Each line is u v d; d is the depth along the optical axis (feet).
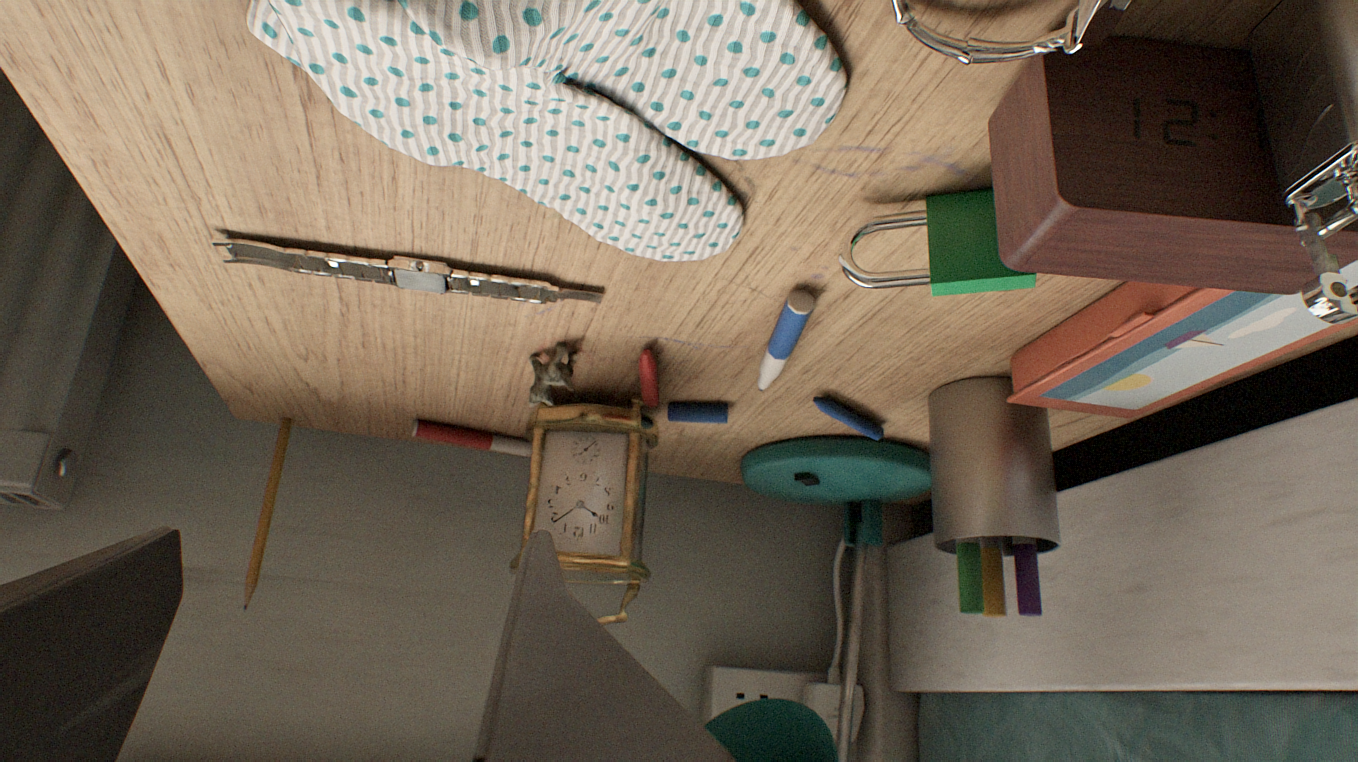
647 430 1.875
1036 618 1.941
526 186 1.118
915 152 1.034
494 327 1.594
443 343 1.681
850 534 2.325
